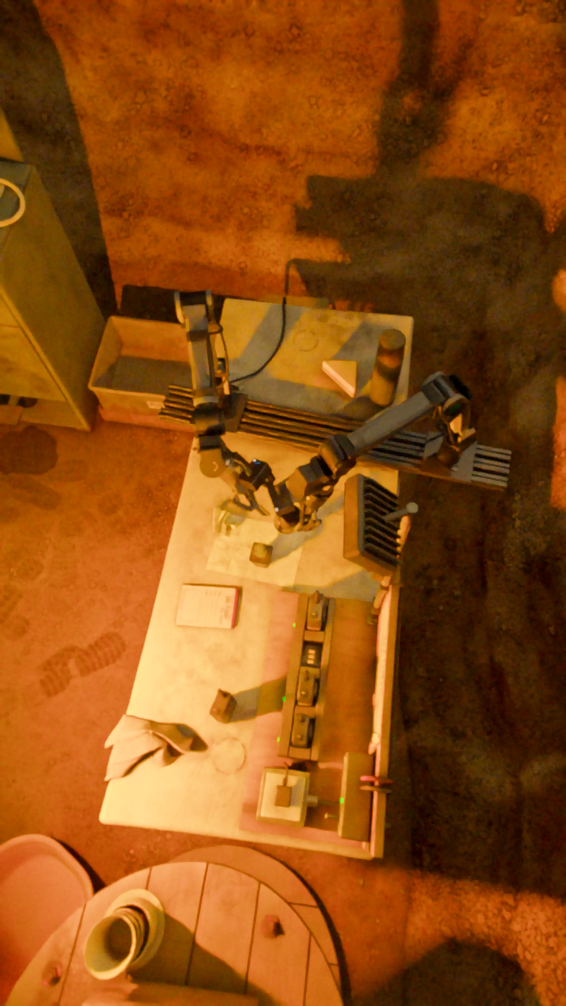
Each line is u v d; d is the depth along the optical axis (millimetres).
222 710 1445
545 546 1946
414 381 2840
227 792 1487
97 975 1253
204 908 1436
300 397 1930
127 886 1454
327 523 1760
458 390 1497
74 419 2703
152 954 1404
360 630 1619
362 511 1011
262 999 1378
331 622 1574
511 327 2482
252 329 2034
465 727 2080
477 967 1820
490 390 2473
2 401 2737
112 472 2660
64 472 2660
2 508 2593
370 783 1279
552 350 2244
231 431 1839
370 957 1995
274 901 1440
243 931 1420
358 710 1540
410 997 1931
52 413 2715
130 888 1452
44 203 2177
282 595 1656
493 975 1780
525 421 2243
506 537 2118
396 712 2269
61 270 2322
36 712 2274
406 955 1985
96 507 2596
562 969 1607
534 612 1925
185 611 1651
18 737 2242
